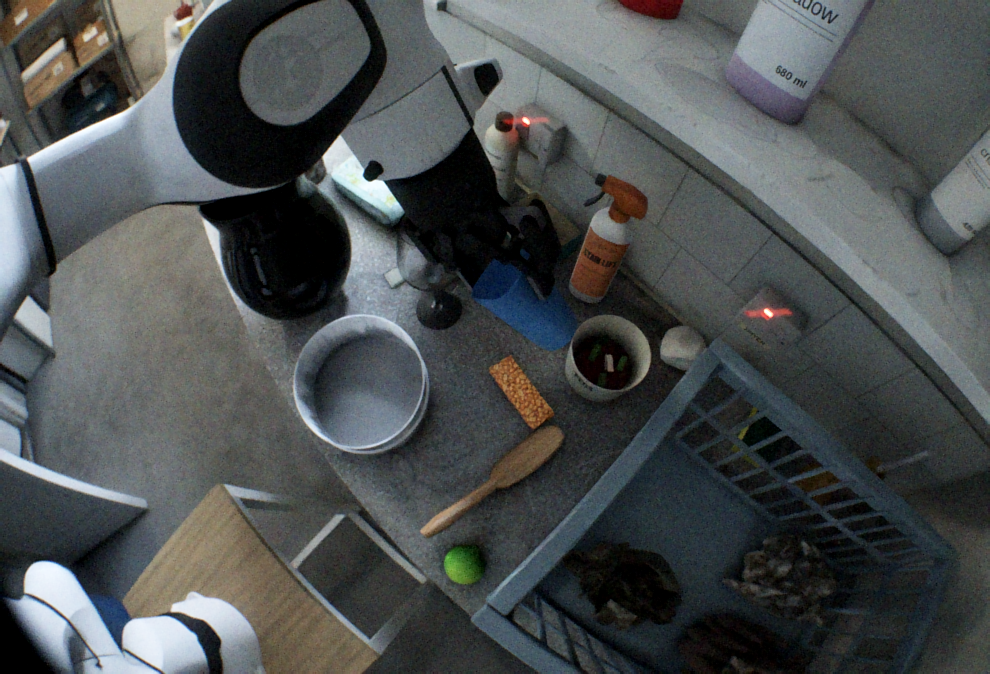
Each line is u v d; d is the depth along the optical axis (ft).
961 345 0.699
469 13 2.196
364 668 1.111
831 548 1.652
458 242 1.096
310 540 3.262
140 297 3.913
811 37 0.784
